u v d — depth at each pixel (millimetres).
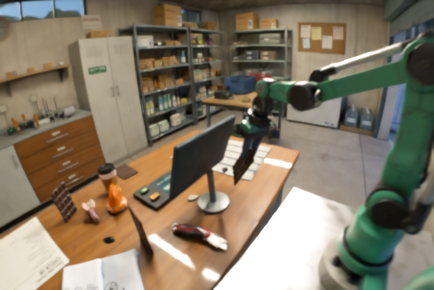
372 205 238
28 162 1600
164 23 3001
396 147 207
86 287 330
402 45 199
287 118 4155
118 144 2754
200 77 4014
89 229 505
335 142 3113
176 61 3605
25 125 1753
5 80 1446
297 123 4038
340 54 3553
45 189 1792
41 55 1886
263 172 762
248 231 504
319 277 325
